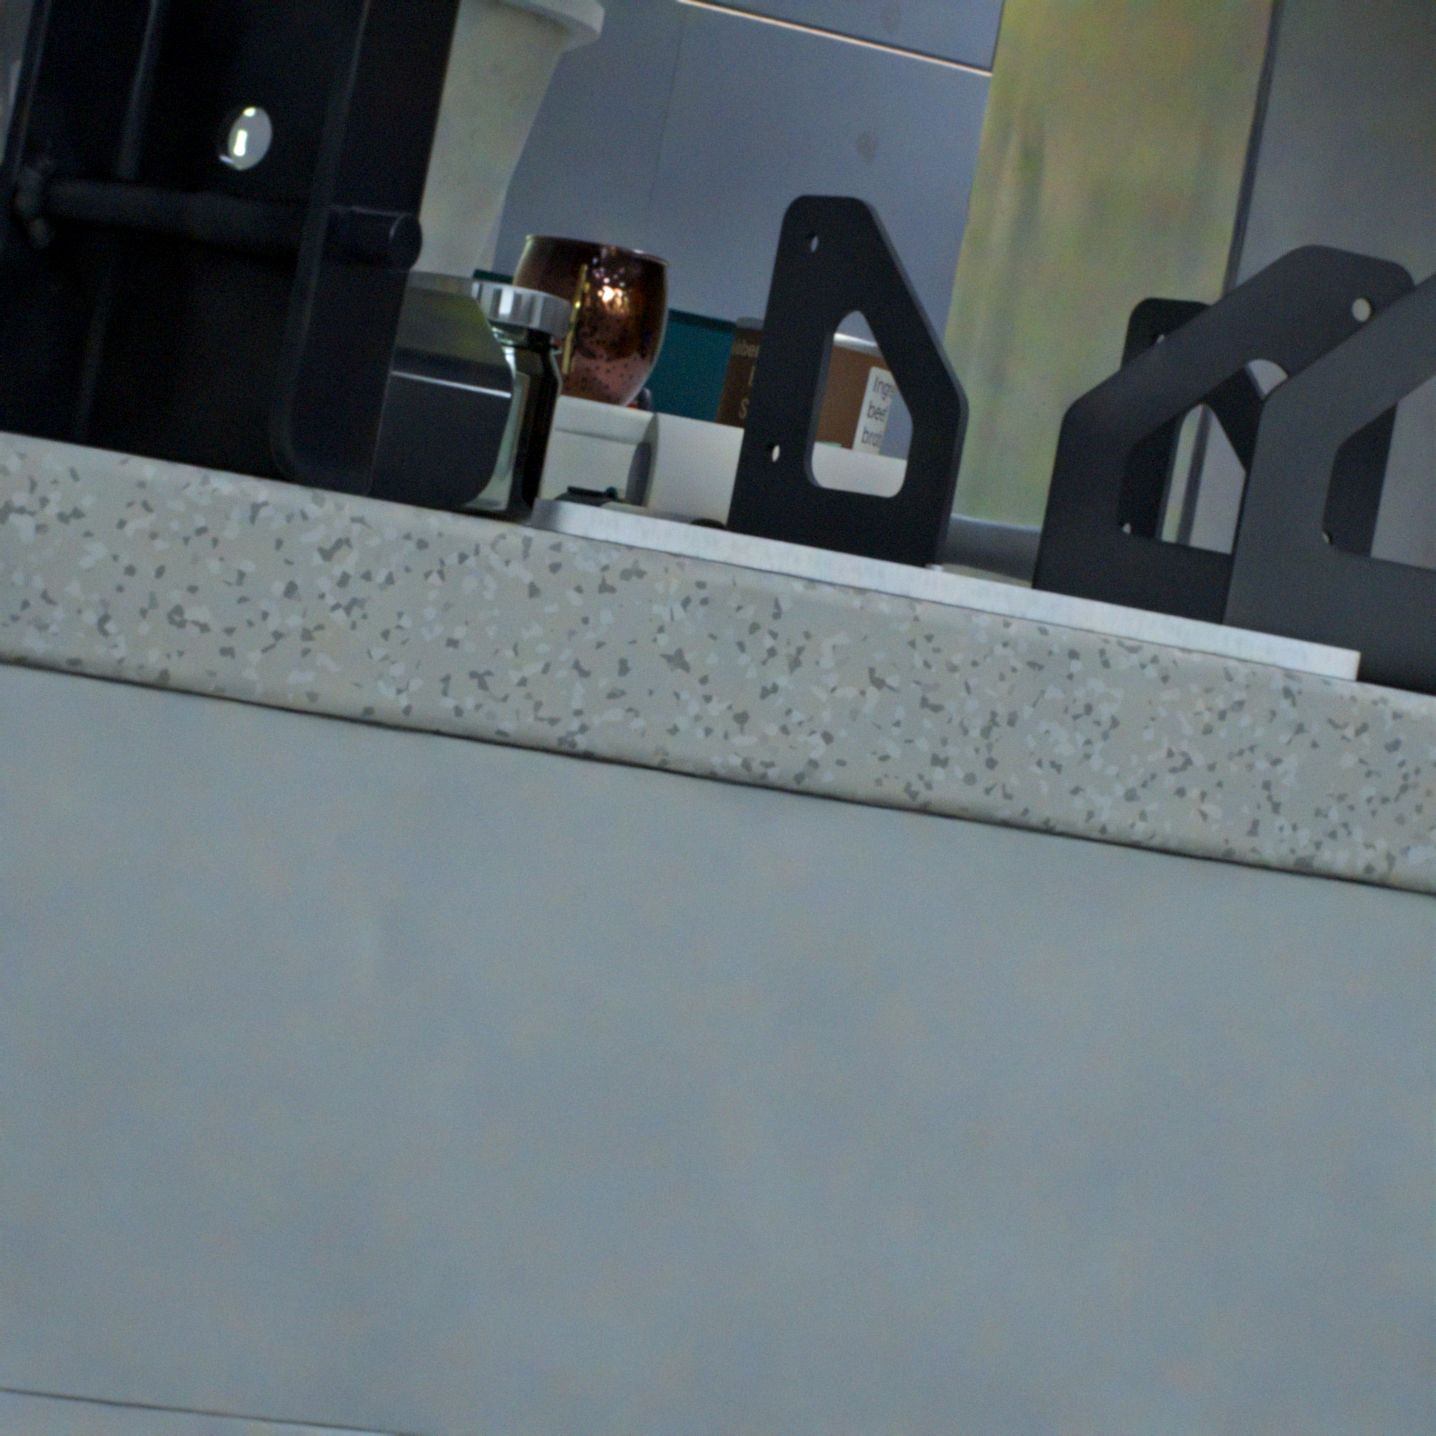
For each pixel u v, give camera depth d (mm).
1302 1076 621
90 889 546
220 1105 556
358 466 649
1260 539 754
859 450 1429
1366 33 4010
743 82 6742
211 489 540
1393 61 4029
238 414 671
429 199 1943
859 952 590
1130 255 4298
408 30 634
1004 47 4881
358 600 550
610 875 574
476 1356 575
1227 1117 616
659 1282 584
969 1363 605
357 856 559
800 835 584
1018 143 4761
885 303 1017
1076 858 601
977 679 586
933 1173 599
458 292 942
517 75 1952
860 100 6824
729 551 630
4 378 667
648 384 6690
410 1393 572
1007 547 1226
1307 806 609
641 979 577
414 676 554
